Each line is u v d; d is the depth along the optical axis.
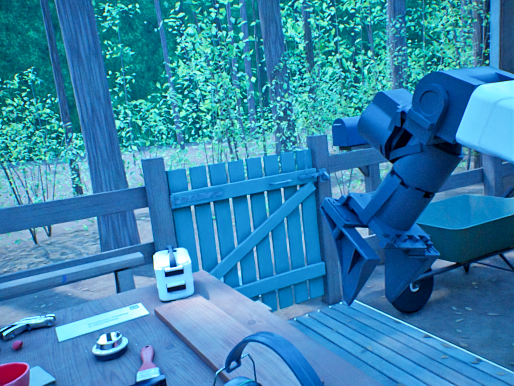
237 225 2.831
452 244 2.754
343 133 3.553
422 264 0.571
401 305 2.877
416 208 0.529
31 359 1.198
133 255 2.180
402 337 2.676
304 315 3.079
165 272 1.424
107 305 1.493
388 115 0.544
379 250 3.858
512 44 5.453
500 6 5.503
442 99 0.449
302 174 2.982
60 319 1.429
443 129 0.463
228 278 2.837
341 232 0.559
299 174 2.971
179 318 1.275
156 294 1.535
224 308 1.354
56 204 2.400
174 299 1.458
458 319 2.824
